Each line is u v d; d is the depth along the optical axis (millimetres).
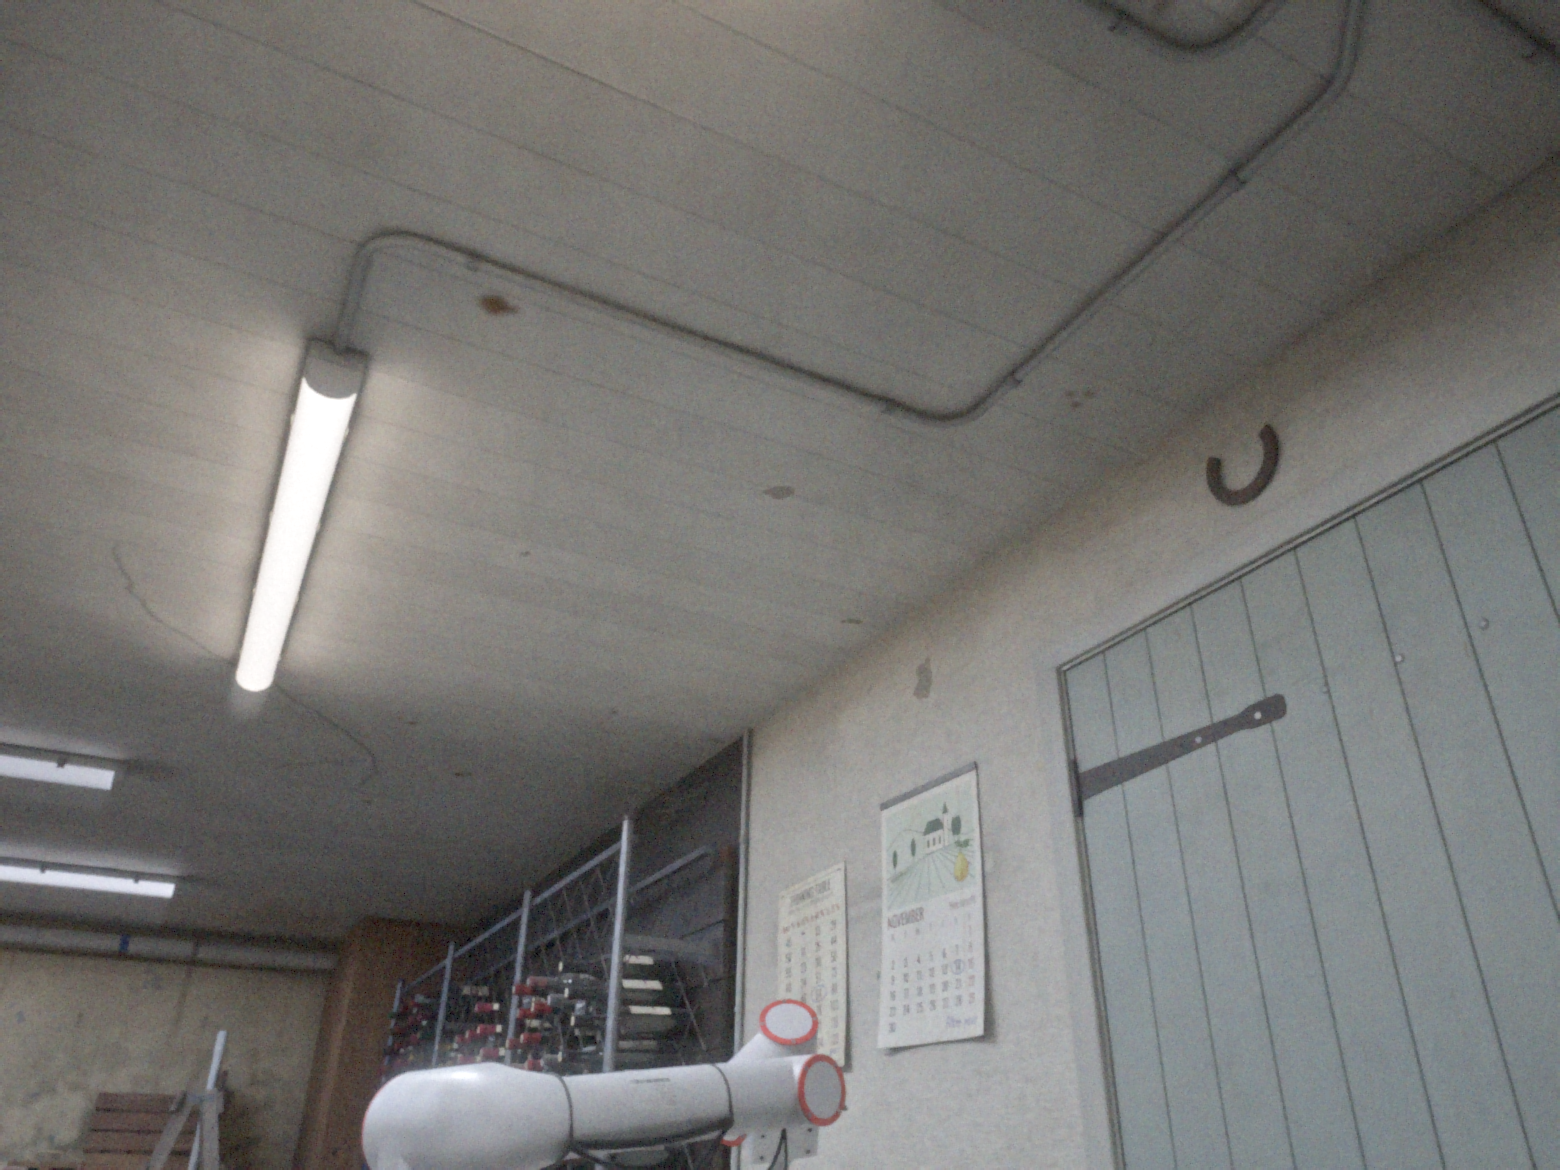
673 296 1500
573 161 1304
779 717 2785
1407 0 1118
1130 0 1121
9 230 1407
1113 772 1683
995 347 1585
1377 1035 1226
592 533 2050
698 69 1195
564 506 1969
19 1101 4882
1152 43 1141
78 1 1132
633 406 1714
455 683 2673
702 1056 2613
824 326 1550
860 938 2214
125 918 5129
